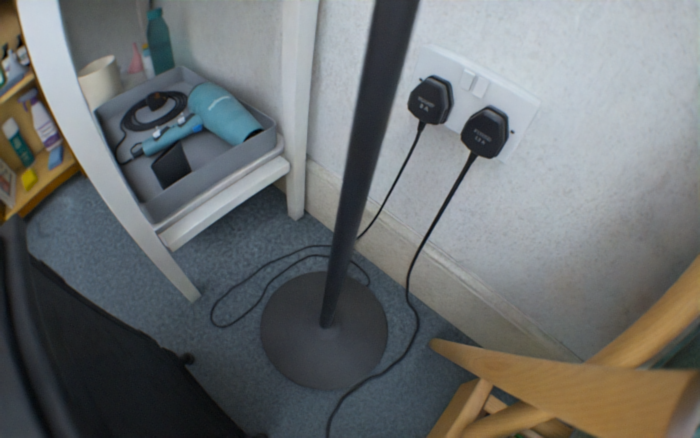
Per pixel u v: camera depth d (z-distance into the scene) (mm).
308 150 598
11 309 79
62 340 120
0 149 433
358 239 647
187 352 482
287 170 554
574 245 313
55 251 526
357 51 367
